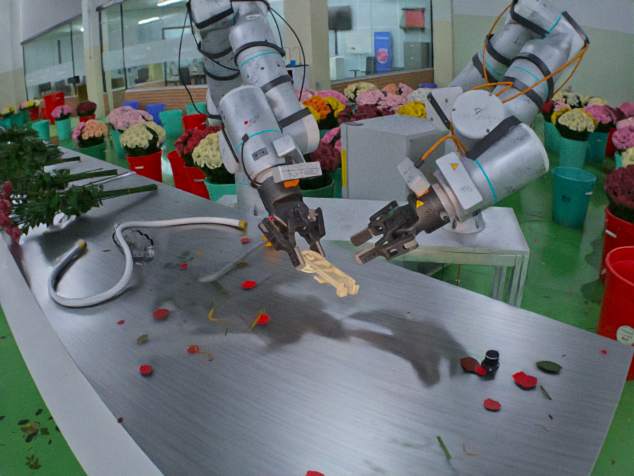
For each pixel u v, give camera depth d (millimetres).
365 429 552
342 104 5168
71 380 627
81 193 1285
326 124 4791
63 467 1337
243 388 634
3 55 13286
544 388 583
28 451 1374
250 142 846
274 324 785
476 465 476
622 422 1399
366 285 896
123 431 538
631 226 2096
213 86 1270
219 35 1097
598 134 4793
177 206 1364
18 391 1695
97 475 460
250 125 852
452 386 615
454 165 712
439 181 737
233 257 1031
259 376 659
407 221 764
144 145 4002
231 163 951
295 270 964
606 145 5274
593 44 8624
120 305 845
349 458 508
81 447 500
